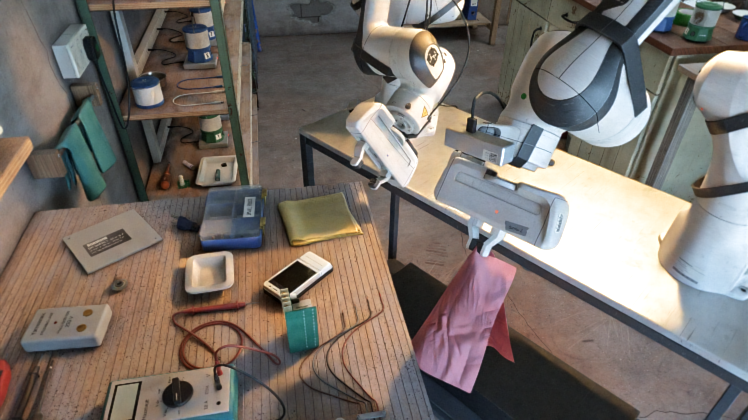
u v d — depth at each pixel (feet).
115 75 5.797
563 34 2.193
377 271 3.207
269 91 12.292
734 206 2.730
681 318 2.845
